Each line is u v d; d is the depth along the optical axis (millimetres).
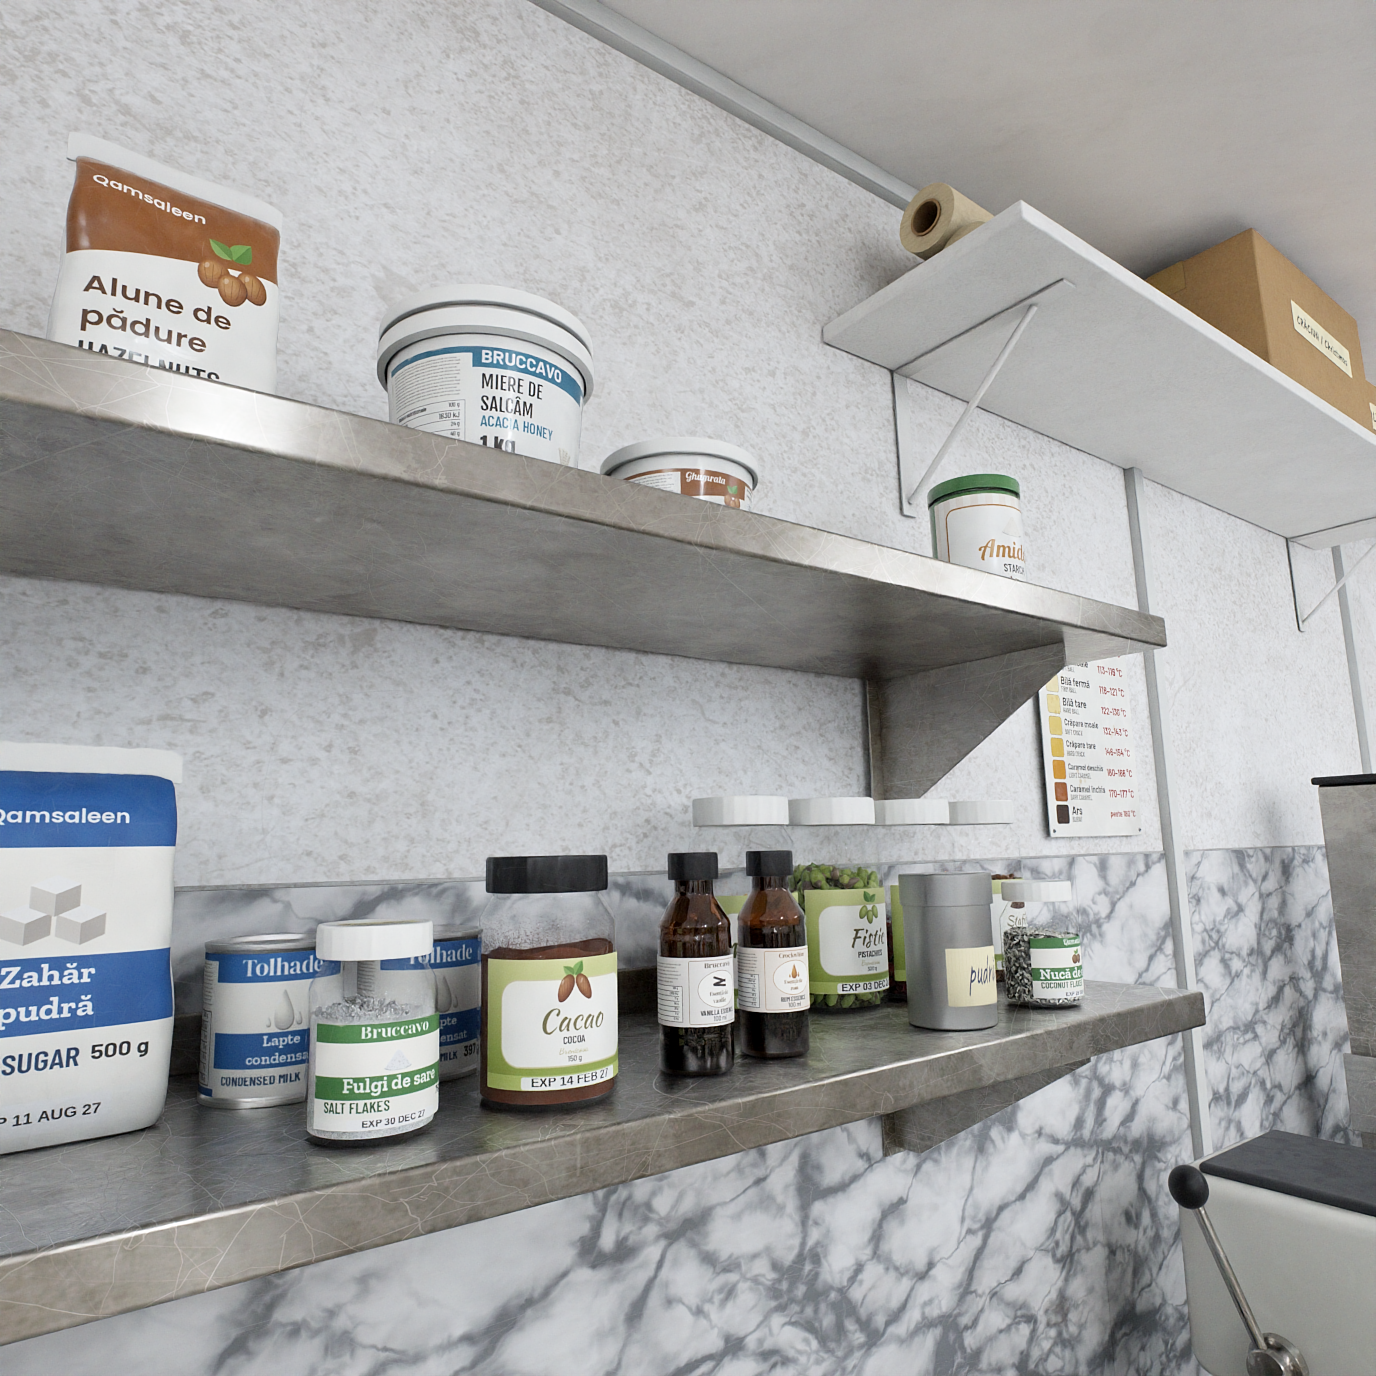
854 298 1041
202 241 483
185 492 424
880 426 1034
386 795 655
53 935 423
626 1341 699
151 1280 322
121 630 573
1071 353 1023
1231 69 949
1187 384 1096
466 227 759
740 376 918
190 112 641
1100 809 1163
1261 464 1336
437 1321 622
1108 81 962
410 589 589
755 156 979
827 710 921
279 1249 346
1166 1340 1106
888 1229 870
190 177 509
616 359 830
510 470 452
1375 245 1238
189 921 571
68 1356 506
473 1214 390
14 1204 346
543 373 549
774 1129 489
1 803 422
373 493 432
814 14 879
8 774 438
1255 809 1446
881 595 628
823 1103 511
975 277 882
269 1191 354
